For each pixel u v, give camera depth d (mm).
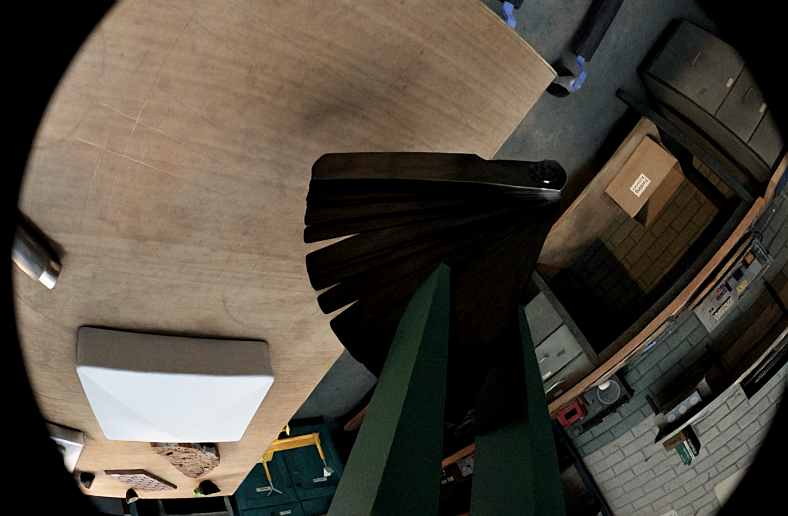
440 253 94
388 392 62
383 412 58
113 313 143
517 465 59
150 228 124
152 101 89
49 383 145
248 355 203
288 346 236
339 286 92
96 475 295
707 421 1196
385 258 95
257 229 154
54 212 89
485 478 64
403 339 74
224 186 130
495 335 81
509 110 160
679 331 1436
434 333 66
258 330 209
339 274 94
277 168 136
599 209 1582
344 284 93
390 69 122
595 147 1517
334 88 120
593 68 1124
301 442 1410
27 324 109
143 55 74
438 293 74
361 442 58
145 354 156
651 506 1290
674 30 973
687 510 1102
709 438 1157
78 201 95
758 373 1006
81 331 133
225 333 197
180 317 170
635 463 1464
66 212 93
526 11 855
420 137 154
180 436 185
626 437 1551
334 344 259
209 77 94
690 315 1400
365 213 103
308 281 195
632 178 1341
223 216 140
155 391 158
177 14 71
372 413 63
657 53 1069
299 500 1973
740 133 803
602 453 1639
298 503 1958
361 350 83
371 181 107
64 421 181
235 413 212
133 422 164
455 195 101
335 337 252
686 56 944
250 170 130
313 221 104
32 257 82
